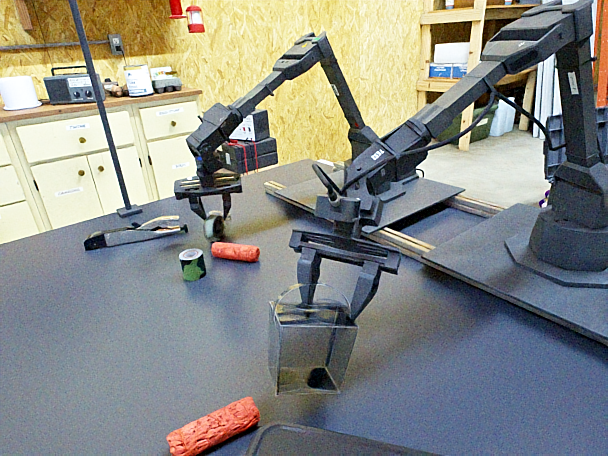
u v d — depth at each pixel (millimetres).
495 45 563
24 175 1902
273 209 1139
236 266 865
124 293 799
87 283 842
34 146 1863
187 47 2711
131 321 715
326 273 817
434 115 543
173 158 2282
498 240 820
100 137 2015
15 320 741
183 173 2345
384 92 3933
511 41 542
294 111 3383
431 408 512
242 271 845
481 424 487
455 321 659
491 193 2951
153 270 873
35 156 1878
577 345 593
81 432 514
